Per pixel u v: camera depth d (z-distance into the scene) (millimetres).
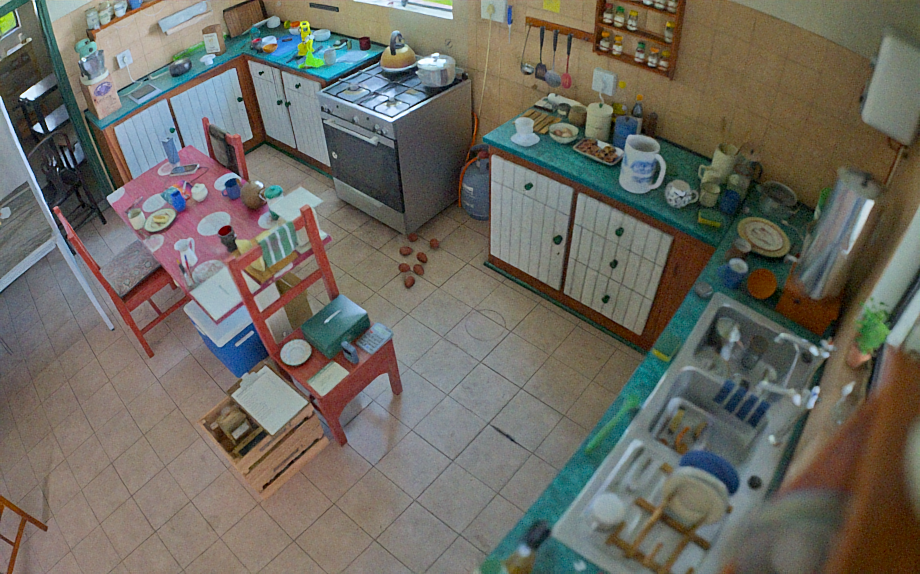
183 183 2765
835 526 414
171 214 2546
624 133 2483
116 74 3414
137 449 2412
